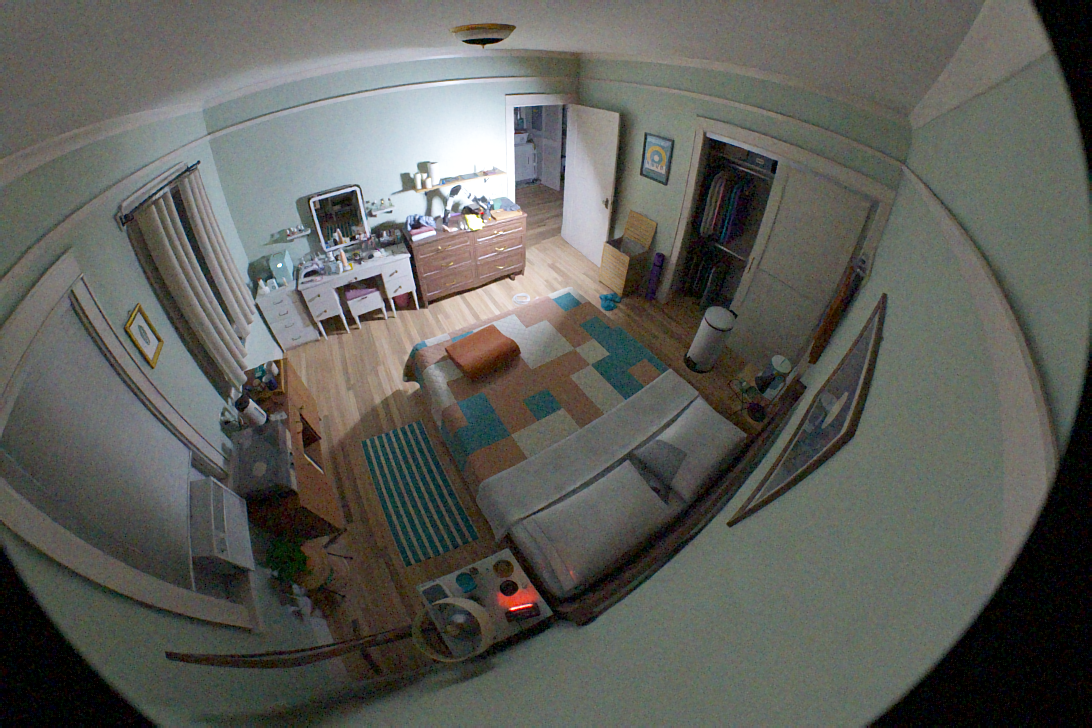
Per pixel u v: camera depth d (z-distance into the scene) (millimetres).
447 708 250
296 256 3090
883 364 373
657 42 1701
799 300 2194
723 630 170
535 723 135
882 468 168
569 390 2093
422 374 2315
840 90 1334
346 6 695
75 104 269
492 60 3154
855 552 107
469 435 1815
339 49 1547
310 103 2468
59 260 386
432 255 3422
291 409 1751
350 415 2493
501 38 1504
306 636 775
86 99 303
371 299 3326
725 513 806
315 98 2486
